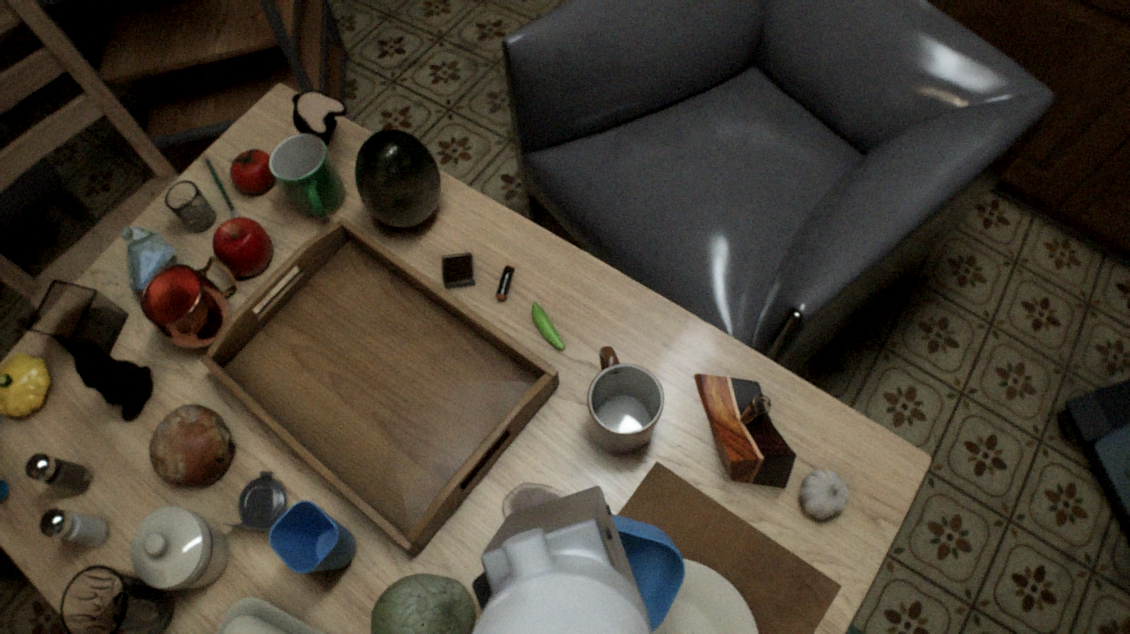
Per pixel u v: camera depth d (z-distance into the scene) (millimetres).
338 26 2159
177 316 854
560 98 1214
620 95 1247
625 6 1151
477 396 804
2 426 812
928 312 1658
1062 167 1548
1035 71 1408
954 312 1656
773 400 799
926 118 1144
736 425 761
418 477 765
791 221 1217
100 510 763
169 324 762
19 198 1475
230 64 1757
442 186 943
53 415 817
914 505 1460
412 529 703
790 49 1268
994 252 1726
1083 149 1475
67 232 1855
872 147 1250
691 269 1198
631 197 1260
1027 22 1335
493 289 872
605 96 1238
